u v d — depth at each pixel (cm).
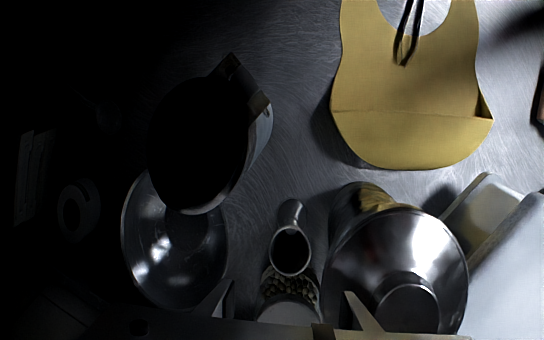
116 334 7.3
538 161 55.8
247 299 50.8
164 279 44.0
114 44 34.6
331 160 48.4
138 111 39.0
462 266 28.9
